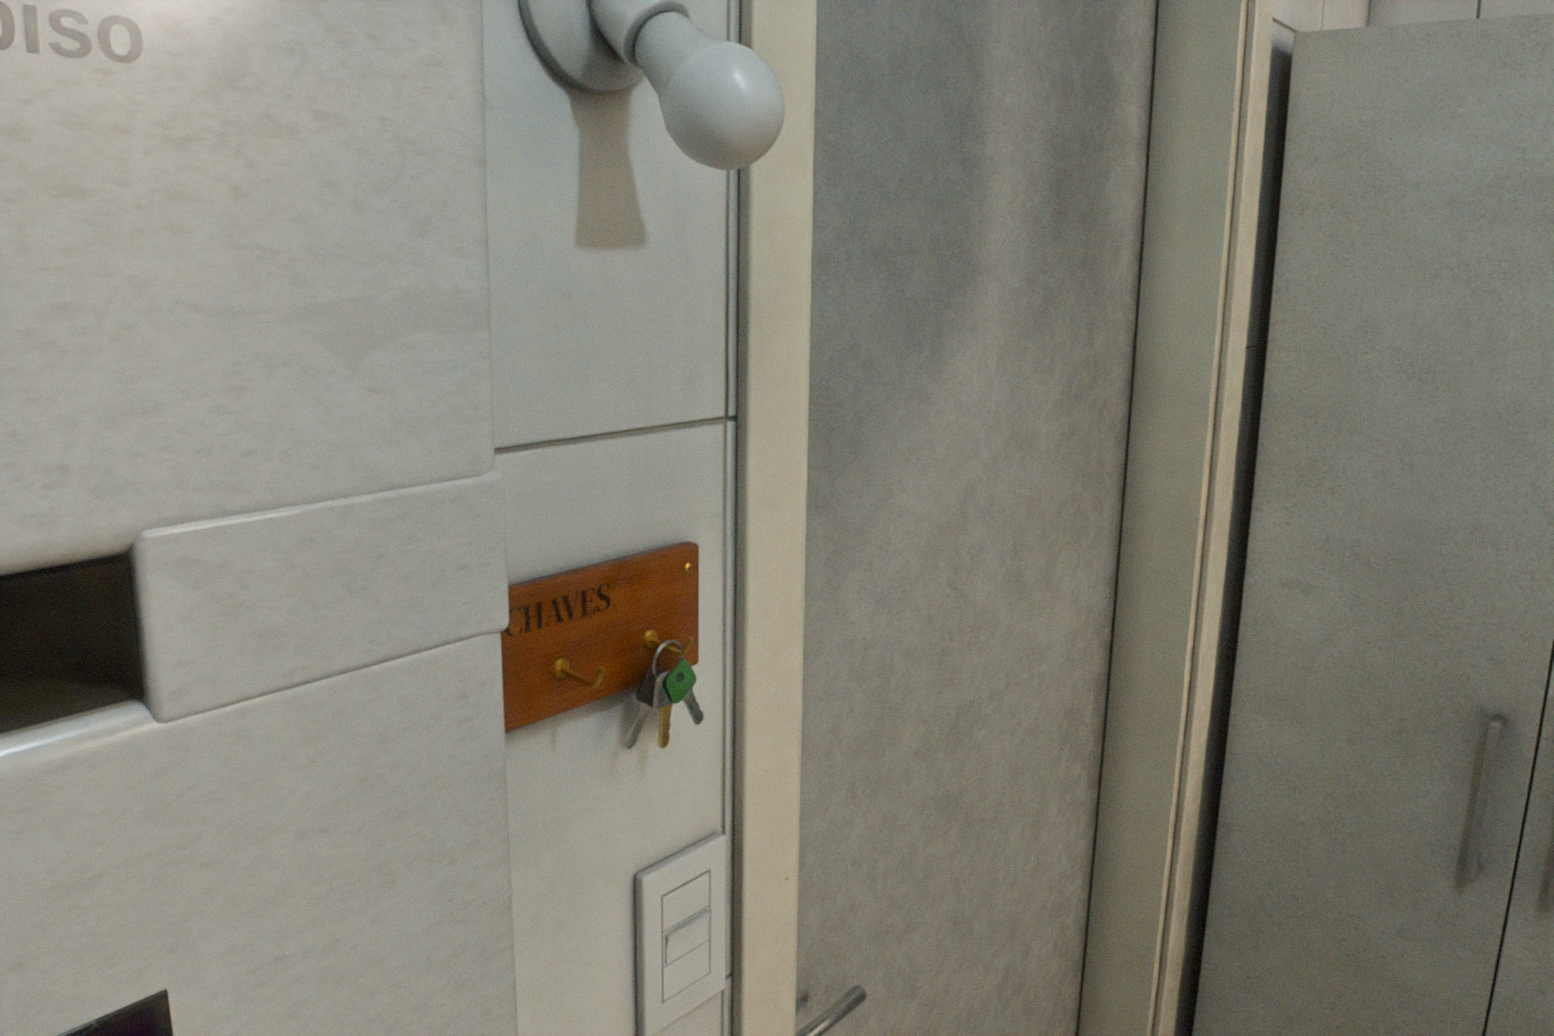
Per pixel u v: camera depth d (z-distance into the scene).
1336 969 1.572
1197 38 1.390
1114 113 1.365
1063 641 1.465
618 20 0.590
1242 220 1.413
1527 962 1.418
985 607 1.294
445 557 0.405
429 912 0.421
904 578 1.156
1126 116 1.391
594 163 0.649
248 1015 0.371
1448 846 1.459
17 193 0.288
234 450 0.342
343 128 0.353
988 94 1.147
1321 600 1.515
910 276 1.088
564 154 0.632
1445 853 1.462
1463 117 1.328
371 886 0.401
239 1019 0.368
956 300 1.156
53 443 0.303
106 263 0.307
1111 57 1.340
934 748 1.252
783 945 0.881
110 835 0.329
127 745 0.330
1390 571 1.456
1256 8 1.358
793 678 0.841
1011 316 1.245
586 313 0.660
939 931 1.325
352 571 0.378
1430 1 1.703
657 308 0.702
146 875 0.339
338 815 0.387
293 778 0.372
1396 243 1.394
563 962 0.721
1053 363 1.335
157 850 0.340
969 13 1.101
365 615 0.384
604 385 0.679
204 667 0.344
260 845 0.366
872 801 1.172
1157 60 1.424
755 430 0.769
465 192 0.390
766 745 0.828
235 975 0.365
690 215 0.712
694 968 0.808
